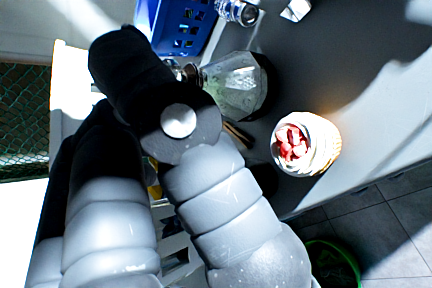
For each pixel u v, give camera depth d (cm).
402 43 14.9
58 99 29.7
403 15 14.7
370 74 17.0
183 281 93.7
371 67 16.9
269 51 26.6
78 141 5.3
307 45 21.9
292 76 24.0
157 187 57.1
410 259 81.8
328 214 113.7
